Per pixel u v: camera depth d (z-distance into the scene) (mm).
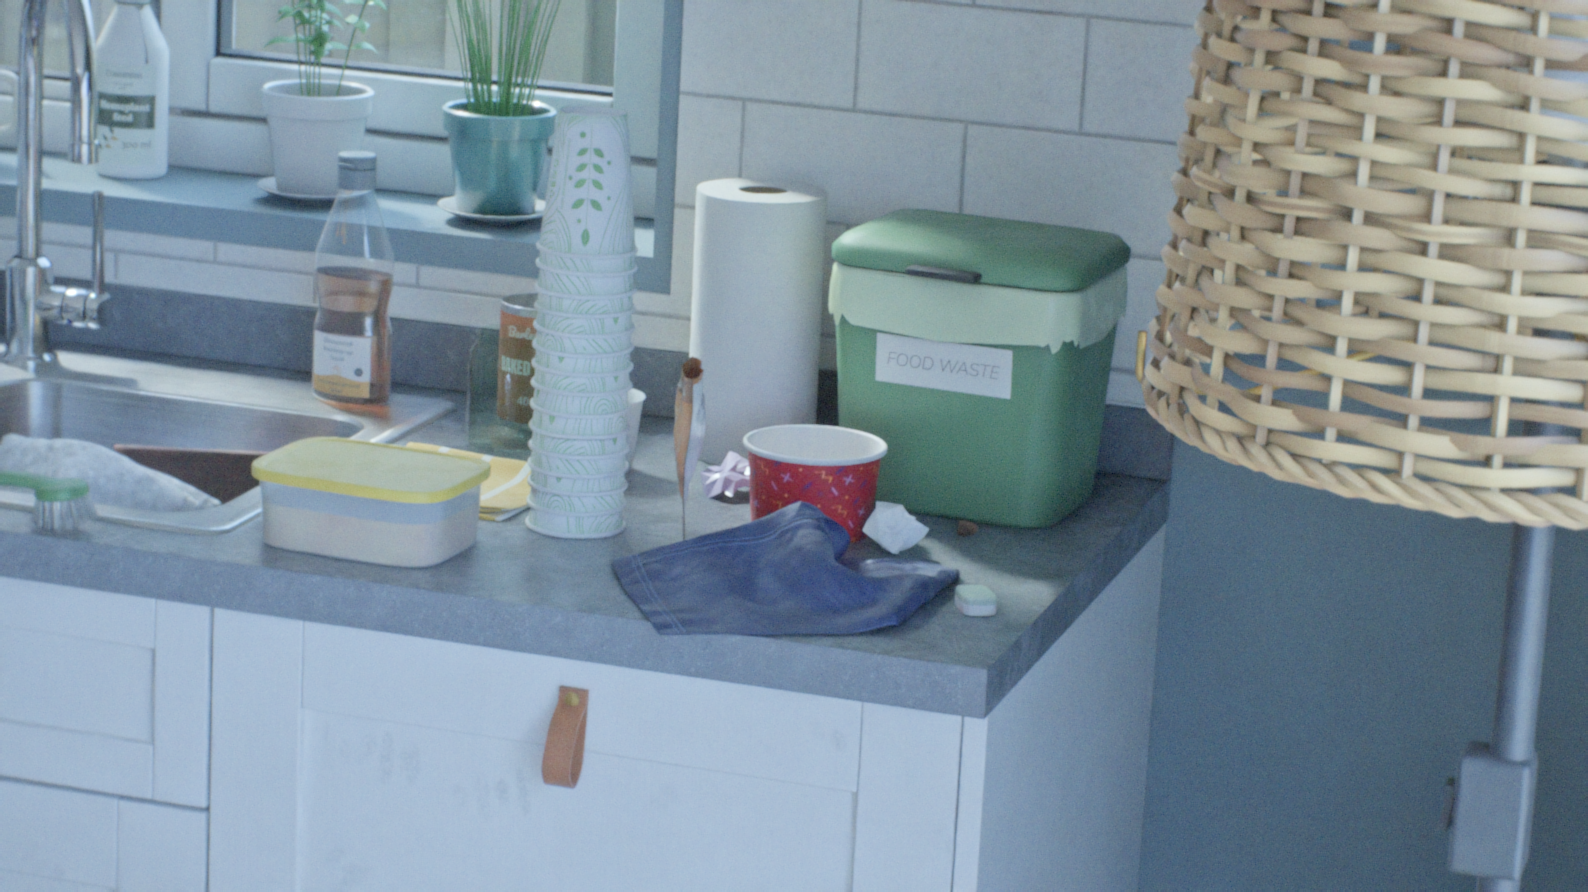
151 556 3093
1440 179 1732
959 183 3475
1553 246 1725
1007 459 3270
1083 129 3431
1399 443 1754
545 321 3164
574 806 3062
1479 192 1730
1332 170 1770
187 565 3085
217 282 3709
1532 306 1725
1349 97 1754
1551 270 1725
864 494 3215
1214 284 1830
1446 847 3480
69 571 3117
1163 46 3395
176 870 3169
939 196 3483
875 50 3472
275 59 3859
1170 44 3393
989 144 3459
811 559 3051
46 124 3915
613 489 3196
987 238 3280
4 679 3189
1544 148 1721
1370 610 3455
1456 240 1734
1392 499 1765
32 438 3417
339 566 3078
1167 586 3505
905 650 2942
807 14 3483
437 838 3104
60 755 3179
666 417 3597
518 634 3013
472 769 3082
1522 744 1950
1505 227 2078
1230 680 3506
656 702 3013
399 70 3823
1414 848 3489
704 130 3534
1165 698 3528
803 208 3393
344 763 3114
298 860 3138
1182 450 3475
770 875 3026
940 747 2952
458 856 3102
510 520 3233
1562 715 3424
